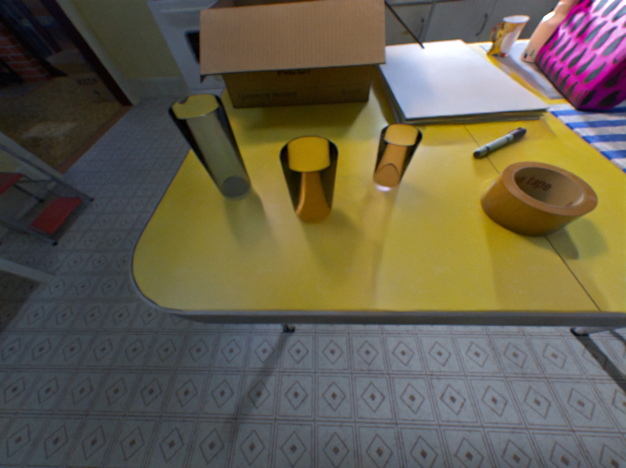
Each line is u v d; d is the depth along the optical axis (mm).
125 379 869
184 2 1336
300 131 465
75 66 2072
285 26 381
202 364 883
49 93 2649
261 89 500
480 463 684
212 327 964
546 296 241
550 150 382
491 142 384
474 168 367
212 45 387
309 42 378
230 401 808
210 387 837
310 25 379
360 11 375
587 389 772
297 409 784
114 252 1230
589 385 778
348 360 862
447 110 440
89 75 2186
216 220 333
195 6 1349
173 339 945
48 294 1103
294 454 718
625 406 742
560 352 839
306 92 504
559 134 407
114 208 1435
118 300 1063
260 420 772
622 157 355
